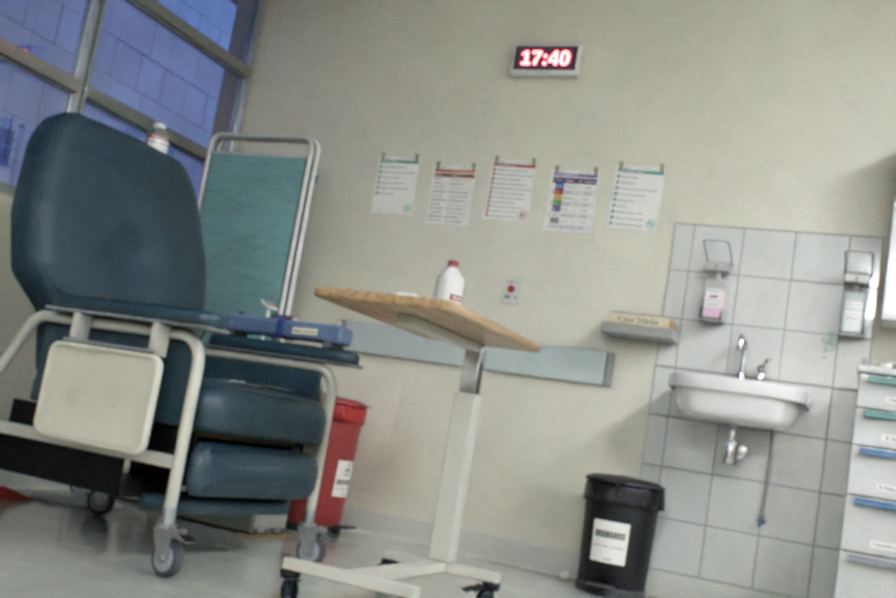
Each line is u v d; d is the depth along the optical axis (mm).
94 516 3618
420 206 4744
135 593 2397
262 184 4671
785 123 4181
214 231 4725
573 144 4513
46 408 2850
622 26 4527
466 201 4658
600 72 4527
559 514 4241
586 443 4252
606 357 4263
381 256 4774
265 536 3838
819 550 3841
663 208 4309
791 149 4153
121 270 3322
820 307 3995
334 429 4275
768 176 4168
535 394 4373
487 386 4461
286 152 5081
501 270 4534
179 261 3564
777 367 4015
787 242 4087
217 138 4845
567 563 4189
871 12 4131
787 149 4159
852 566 3368
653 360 4209
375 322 4724
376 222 4817
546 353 4360
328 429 3336
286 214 4593
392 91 4913
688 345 4161
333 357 3349
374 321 4726
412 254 4715
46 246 3039
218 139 4850
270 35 5248
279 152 5096
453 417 3174
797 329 4013
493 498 4360
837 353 3942
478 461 4415
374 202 4838
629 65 4481
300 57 5152
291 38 5195
